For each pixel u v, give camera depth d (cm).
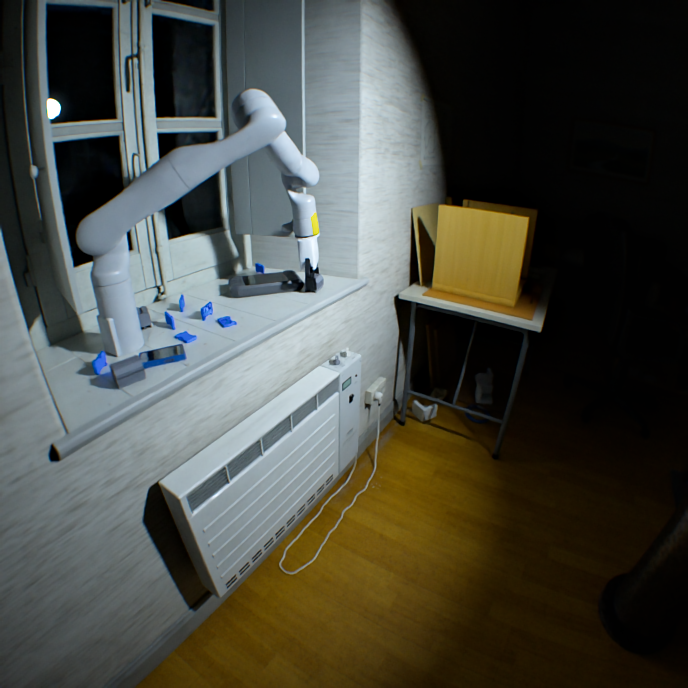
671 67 237.8
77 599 64.4
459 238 148.3
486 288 150.0
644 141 282.7
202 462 81.9
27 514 53.6
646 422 185.8
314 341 120.5
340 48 101.9
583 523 132.2
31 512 54.3
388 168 132.1
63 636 61.4
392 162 133.4
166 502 78.8
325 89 109.7
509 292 145.1
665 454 161.2
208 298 117.8
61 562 60.5
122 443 69.7
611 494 143.5
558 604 103.6
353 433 137.9
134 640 80.3
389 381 184.8
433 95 149.3
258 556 103.7
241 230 130.9
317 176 101.5
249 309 109.2
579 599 103.8
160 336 93.7
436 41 139.2
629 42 250.4
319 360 125.8
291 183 101.5
